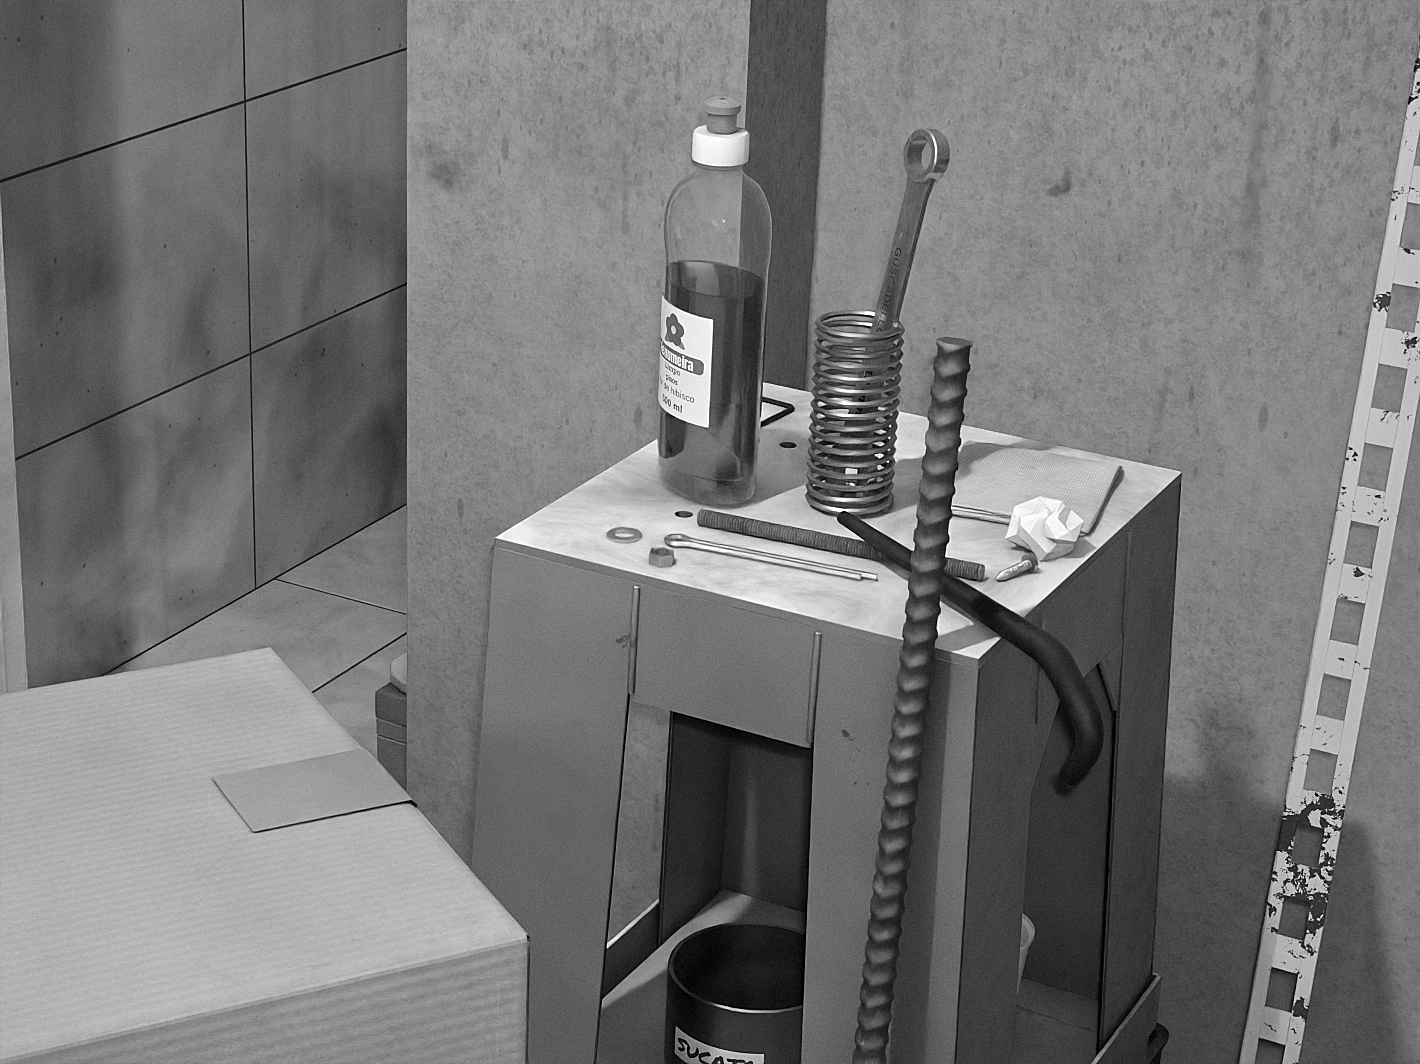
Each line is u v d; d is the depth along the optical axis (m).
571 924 1.658
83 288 3.024
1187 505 2.015
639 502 1.661
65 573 3.101
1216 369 1.971
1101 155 1.960
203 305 3.220
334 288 3.450
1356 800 2.027
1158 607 1.751
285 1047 1.425
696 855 1.973
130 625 3.227
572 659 1.603
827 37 2.029
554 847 1.647
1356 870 2.045
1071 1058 1.839
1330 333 1.924
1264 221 1.920
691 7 1.936
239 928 1.467
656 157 1.987
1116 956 1.804
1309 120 1.883
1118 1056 1.831
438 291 2.112
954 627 1.515
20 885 1.497
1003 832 1.566
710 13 1.931
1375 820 2.025
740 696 1.557
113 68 2.990
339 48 3.350
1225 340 1.961
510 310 2.088
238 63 3.181
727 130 1.598
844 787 1.542
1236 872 2.092
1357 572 1.777
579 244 2.041
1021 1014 1.885
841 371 1.662
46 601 3.082
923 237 2.045
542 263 2.061
